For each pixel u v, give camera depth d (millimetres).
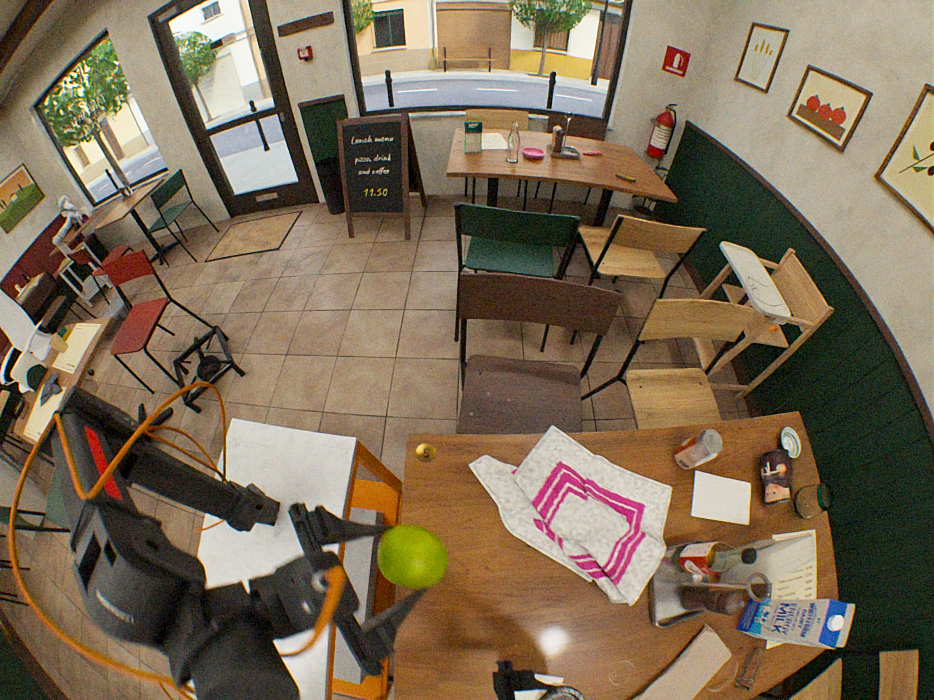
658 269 1398
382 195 1989
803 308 920
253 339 1730
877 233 532
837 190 688
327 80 1650
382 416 1473
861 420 654
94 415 191
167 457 299
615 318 1800
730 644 346
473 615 456
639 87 1592
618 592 456
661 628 405
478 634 434
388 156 1794
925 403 347
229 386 1545
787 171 964
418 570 244
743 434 625
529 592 478
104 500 115
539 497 558
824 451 838
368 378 1584
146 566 101
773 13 546
